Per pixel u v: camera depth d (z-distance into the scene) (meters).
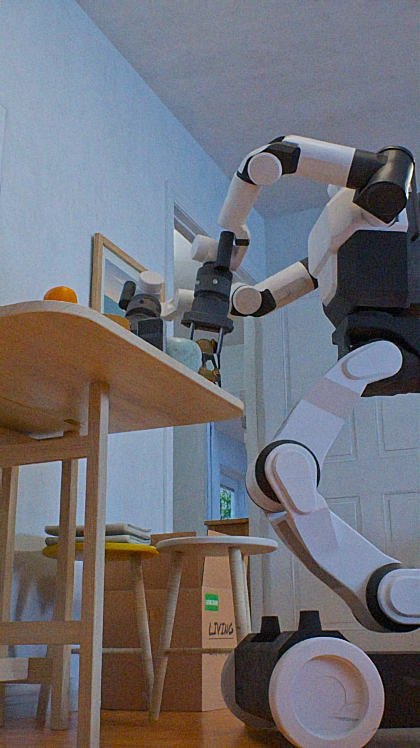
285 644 1.536
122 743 1.670
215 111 3.797
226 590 2.674
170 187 3.630
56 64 2.948
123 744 1.654
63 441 1.753
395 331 1.951
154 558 2.587
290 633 1.566
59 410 1.969
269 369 4.341
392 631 1.745
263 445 4.290
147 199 3.450
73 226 2.896
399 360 1.900
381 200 1.842
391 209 1.852
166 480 3.214
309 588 3.933
